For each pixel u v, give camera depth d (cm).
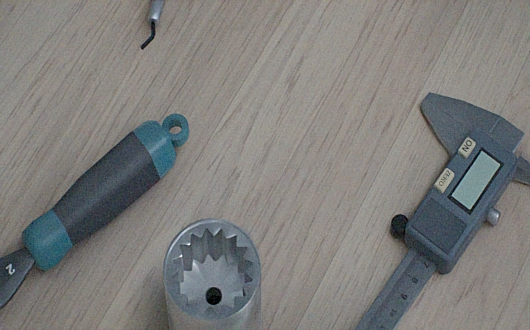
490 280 72.9
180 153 76.5
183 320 66.9
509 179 74.9
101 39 80.1
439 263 72.5
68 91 78.4
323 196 75.2
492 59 79.5
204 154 76.5
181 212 74.8
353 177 75.8
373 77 78.9
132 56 79.6
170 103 78.1
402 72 79.0
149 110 77.8
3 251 73.7
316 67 79.2
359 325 71.1
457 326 71.6
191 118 77.6
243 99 78.2
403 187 75.5
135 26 80.5
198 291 69.4
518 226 74.4
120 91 78.4
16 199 75.2
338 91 78.4
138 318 71.9
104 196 72.5
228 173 75.9
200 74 79.0
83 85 78.6
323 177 75.8
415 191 75.4
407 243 73.5
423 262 72.8
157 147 73.6
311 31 80.4
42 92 78.4
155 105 78.0
